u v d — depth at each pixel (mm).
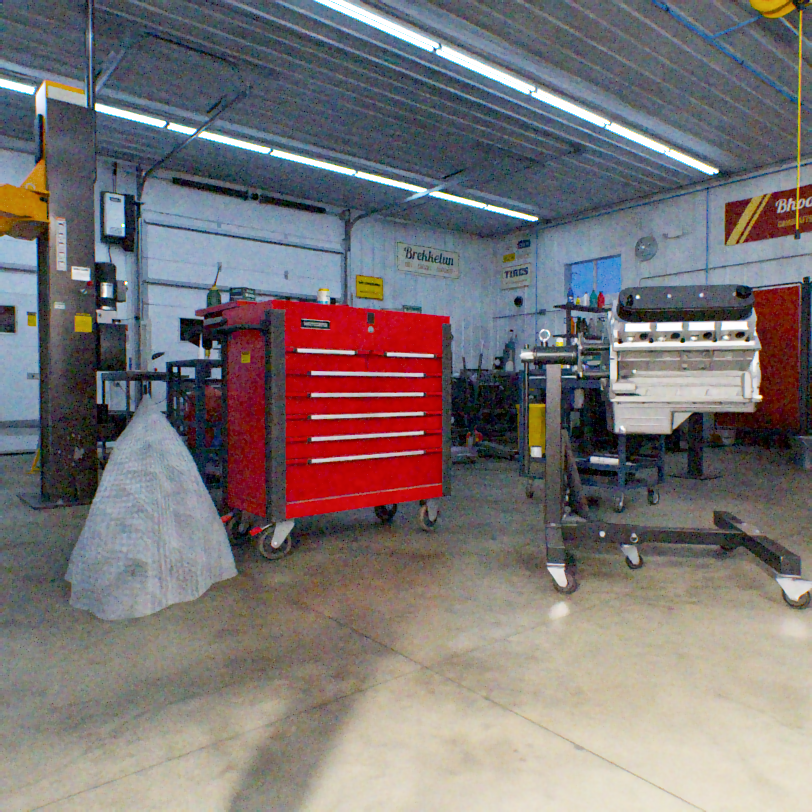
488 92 6301
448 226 11459
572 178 8878
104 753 1331
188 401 6727
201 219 8826
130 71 5872
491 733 1407
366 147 7731
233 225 9117
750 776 1251
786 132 7295
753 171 8603
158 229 8393
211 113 6778
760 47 5477
